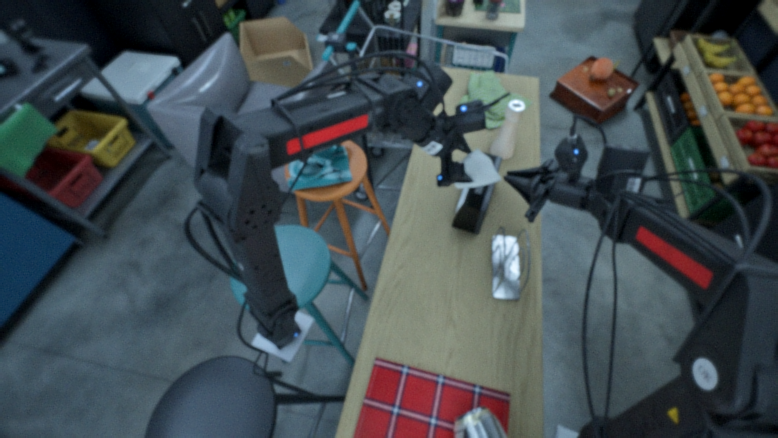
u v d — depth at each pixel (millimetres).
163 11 2178
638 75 2817
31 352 1659
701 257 311
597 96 2421
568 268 1867
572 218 2047
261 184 340
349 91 429
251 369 914
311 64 2723
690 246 327
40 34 1954
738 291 253
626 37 3136
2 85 1528
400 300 694
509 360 628
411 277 721
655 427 345
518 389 601
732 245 322
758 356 245
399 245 764
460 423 527
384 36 1806
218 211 353
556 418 1477
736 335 251
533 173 619
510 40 1705
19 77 1560
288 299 552
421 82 505
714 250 275
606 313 1727
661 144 2144
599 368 1586
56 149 1906
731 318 257
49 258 1795
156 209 2124
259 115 351
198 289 1828
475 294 698
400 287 709
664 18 2626
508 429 568
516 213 808
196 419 854
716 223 1815
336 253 1937
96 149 1904
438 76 510
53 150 1902
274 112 361
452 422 571
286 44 3023
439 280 716
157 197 2177
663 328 1682
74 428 1480
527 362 625
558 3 3506
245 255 410
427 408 583
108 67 2240
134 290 1829
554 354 1622
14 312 1723
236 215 338
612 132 2450
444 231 783
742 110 1698
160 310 1766
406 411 581
